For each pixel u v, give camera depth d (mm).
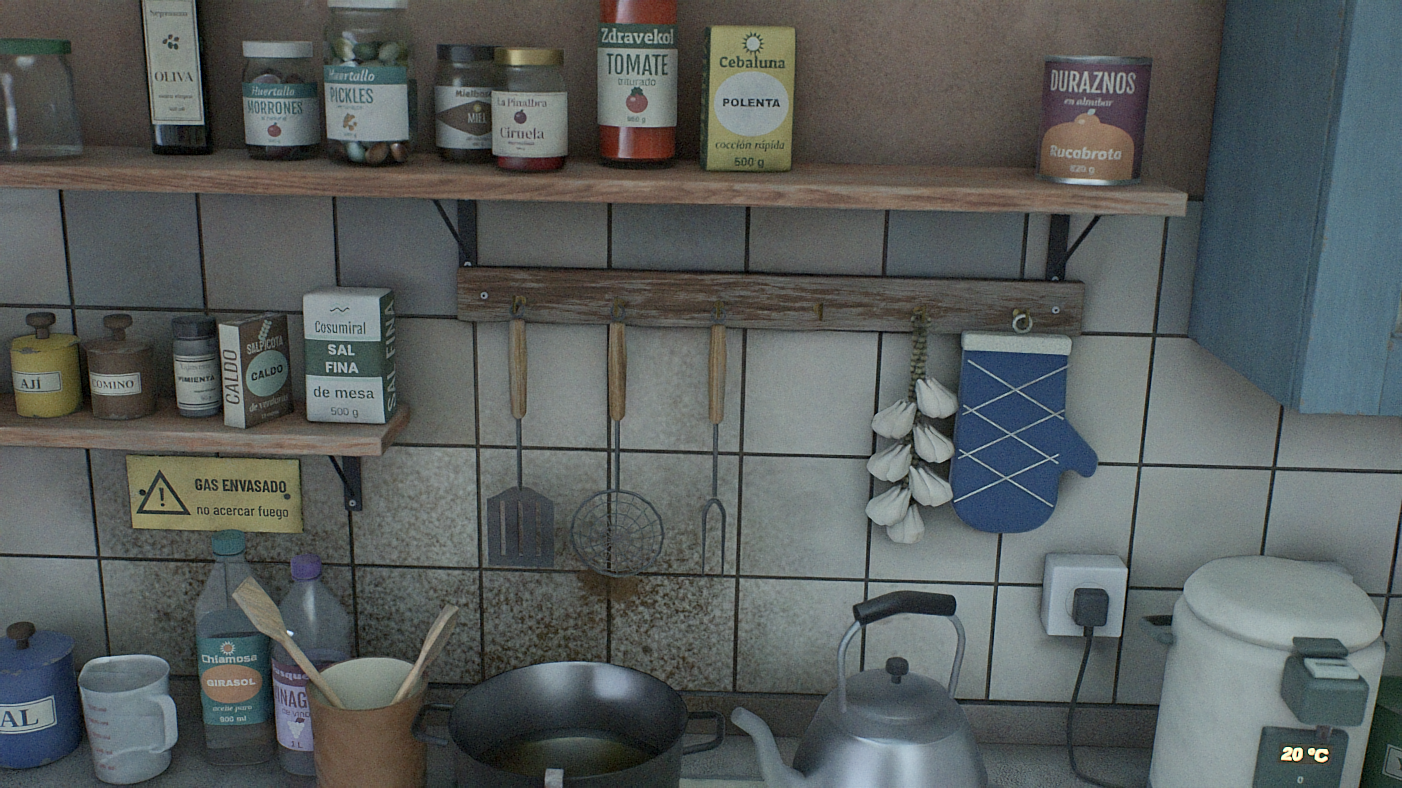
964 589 1608
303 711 1522
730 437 1566
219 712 1545
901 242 1501
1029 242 1498
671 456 1573
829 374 1543
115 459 1592
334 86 1327
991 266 1506
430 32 1463
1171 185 1486
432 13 1458
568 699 1490
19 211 1517
